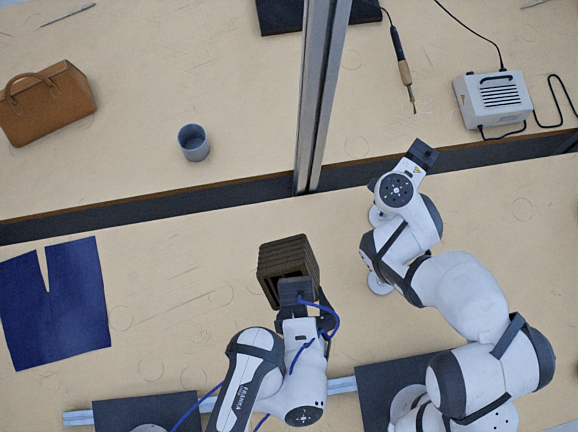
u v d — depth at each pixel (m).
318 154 1.421
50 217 1.808
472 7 1.873
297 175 1.570
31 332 1.571
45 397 1.526
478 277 0.906
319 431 1.513
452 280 0.926
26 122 1.641
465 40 1.836
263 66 1.800
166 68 1.797
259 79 1.787
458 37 1.839
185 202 1.913
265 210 1.676
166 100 1.767
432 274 0.981
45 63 1.805
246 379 0.959
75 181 1.696
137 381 1.544
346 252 1.645
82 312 1.579
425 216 1.158
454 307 0.897
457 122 1.755
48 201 1.679
